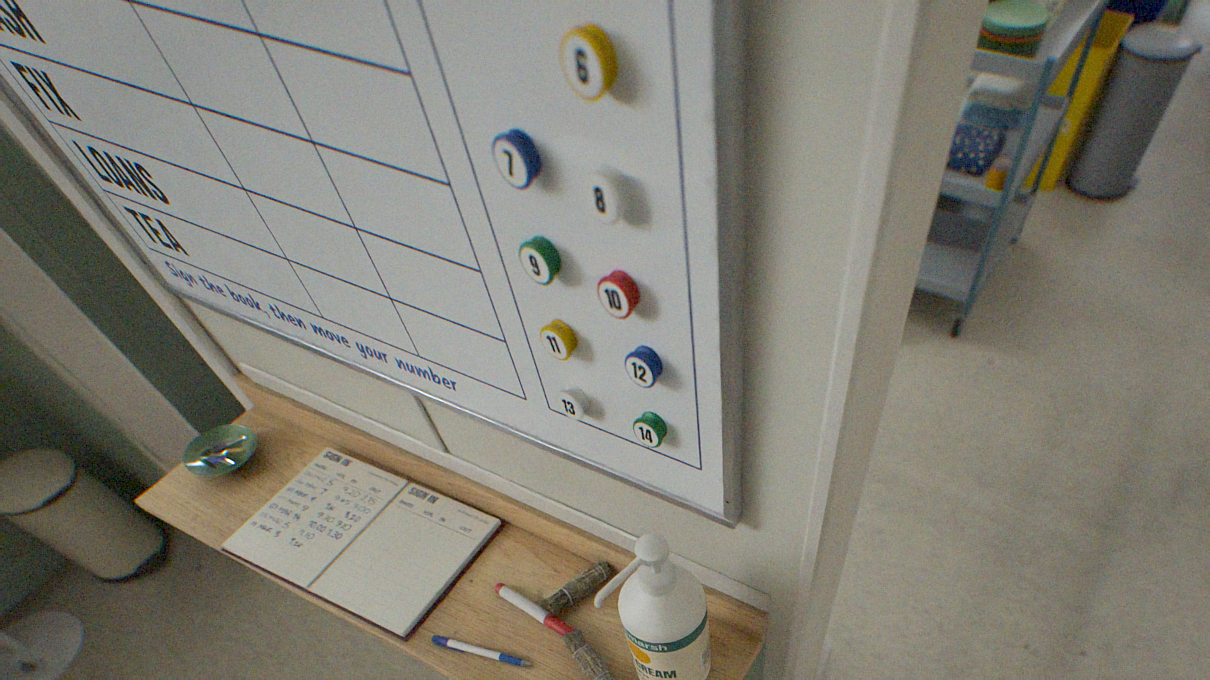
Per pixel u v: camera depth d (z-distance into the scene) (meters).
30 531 1.884
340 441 0.946
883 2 0.280
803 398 0.477
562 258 0.466
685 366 0.491
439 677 1.929
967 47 0.340
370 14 0.388
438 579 0.828
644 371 0.496
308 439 0.966
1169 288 2.719
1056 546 2.106
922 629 1.971
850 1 0.285
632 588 0.624
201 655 1.982
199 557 2.159
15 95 0.644
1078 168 2.999
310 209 0.561
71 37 0.536
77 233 1.844
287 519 0.880
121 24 0.496
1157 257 2.822
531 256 0.459
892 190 0.334
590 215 0.425
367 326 0.667
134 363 2.089
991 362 2.527
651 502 0.694
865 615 1.999
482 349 0.601
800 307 0.418
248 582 2.107
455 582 0.836
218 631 2.021
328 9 0.399
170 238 0.723
